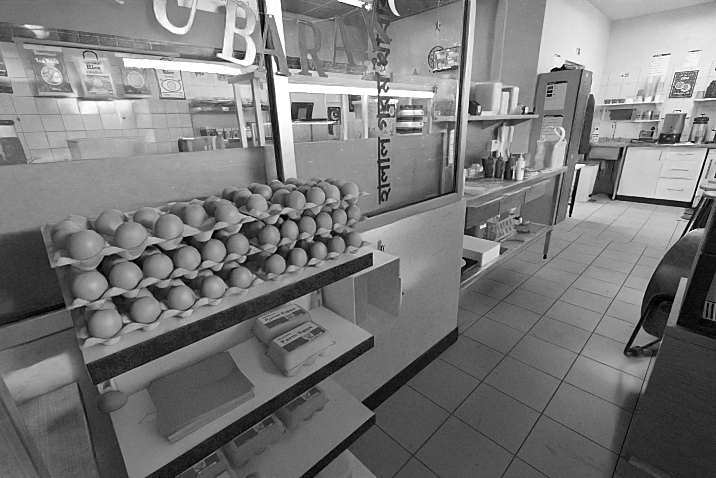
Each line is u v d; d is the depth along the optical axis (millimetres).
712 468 1128
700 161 4623
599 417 1543
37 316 694
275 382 803
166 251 609
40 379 708
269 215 653
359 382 1506
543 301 2533
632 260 3190
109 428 824
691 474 1176
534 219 4263
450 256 1826
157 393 745
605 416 1547
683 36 4810
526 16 3727
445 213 1689
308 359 820
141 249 517
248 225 726
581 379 1769
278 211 700
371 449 1429
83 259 466
